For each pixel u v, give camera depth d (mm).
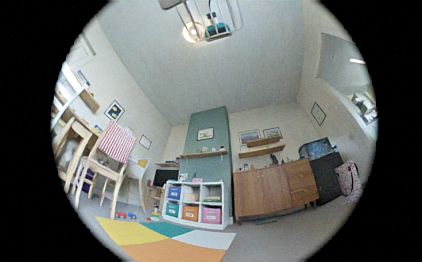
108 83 1342
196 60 1824
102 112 1235
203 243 472
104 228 219
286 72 1867
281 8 869
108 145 617
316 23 680
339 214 260
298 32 1133
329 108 1200
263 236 515
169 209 1163
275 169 1279
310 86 1626
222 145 1991
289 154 1691
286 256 175
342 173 486
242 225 973
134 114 2000
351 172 378
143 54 1599
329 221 273
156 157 2438
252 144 1993
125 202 1223
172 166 2304
